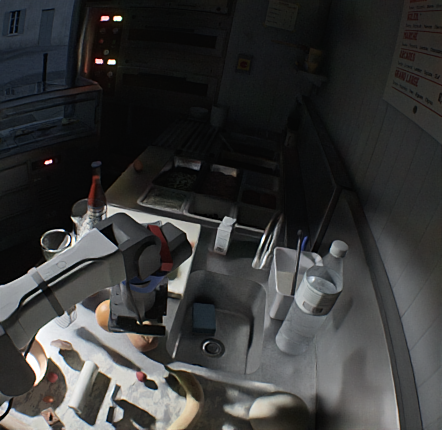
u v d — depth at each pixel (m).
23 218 1.967
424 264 0.470
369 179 0.816
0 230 1.847
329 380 0.620
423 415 0.321
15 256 1.984
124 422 0.529
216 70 2.176
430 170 0.503
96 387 0.583
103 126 2.855
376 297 0.538
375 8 0.866
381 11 0.808
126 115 3.349
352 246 0.727
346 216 0.818
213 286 0.997
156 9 1.968
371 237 0.708
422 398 0.344
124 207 1.163
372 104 0.866
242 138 1.978
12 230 1.929
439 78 0.461
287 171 1.602
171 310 0.818
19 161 1.741
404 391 0.366
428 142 0.520
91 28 2.026
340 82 1.297
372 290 0.561
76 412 0.516
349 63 1.176
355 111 1.031
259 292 0.969
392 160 0.684
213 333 0.942
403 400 0.352
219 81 2.216
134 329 0.526
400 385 0.376
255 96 2.149
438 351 0.356
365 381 0.466
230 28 2.001
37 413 0.480
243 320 1.020
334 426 0.503
